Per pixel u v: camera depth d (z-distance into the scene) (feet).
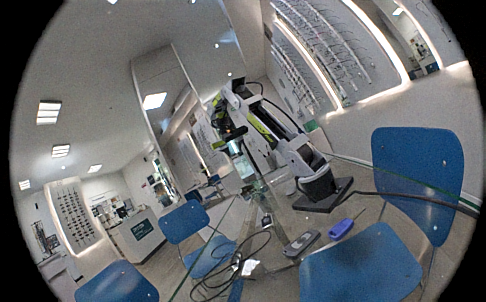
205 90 15.407
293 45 5.843
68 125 5.425
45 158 4.299
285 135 1.557
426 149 0.573
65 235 4.178
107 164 15.671
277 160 16.308
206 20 6.488
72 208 6.024
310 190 1.256
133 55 5.836
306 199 1.396
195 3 4.860
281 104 16.870
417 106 1.853
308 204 1.284
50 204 3.873
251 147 17.732
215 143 2.394
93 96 5.900
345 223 0.781
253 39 9.197
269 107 17.072
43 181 4.857
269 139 1.491
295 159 1.314
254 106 1.609
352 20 2.040
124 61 5.729
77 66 3.195
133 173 20.428
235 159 18.162
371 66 2.497
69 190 6.477
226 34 8.576
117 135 12.080
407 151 0.838
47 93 2.120
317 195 1.227
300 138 1.368
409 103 2.095
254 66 13.576
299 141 1.352
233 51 11.040
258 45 10.236
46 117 2.828
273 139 1.446
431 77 1.042
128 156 18.663
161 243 9.514
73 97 4.392
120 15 2.926
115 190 17.445
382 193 0.786
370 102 3.732
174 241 3.452
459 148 0.195
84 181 12.890
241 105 1.633
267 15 6.217
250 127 17.543
